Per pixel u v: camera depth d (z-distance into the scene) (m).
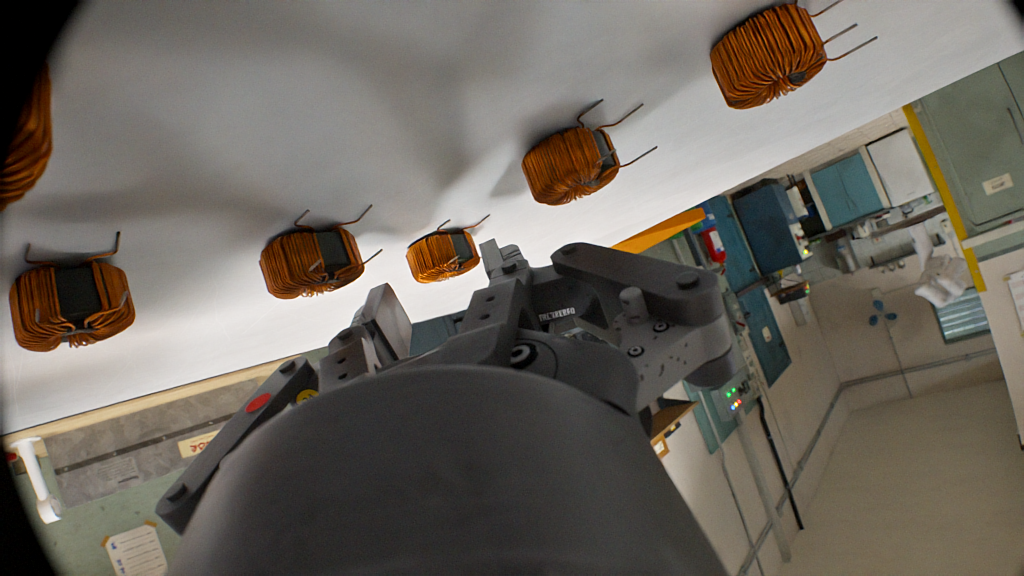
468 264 0.218
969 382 5.546
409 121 0.113
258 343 0.300
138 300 0.151
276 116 0.091
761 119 0.220
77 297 0.104
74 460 0.898
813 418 5.370
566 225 0.298
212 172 0.100
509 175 0.175
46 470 1.131
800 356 5.663
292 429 0.052
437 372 0.058
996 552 2.792
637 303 0.106
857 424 6.012
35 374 0.173
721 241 4.999
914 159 5.104
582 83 0.126
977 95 1.535
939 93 1.617
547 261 0.416
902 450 4.848
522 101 0.124
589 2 0.093
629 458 0.055
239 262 0.157
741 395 3.942
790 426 4.812
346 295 0.264
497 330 0.096
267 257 0.148
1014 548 2.710
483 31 0.090
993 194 1.573
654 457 0.064
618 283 0.114
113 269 0.115
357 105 0.099
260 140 0.096
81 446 0.917
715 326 0.100
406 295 0.330
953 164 1.641
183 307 0.177
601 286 0.122
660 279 0.107
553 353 0.097
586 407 0.061
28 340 0.099
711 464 3.533
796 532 4.224
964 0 0.145
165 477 1.361
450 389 0.055
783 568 3.811
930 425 5.088
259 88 0.081
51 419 0.267
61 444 0.888
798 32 0.114
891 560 3.310
